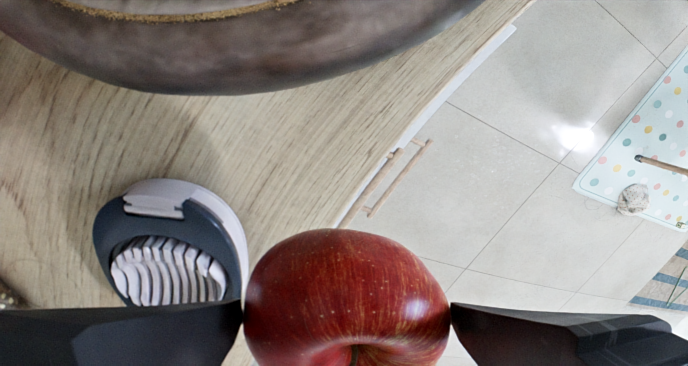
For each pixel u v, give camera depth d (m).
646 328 0.081
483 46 0.206
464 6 0.099
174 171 0.126
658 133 1.500
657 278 1.928
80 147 0.087
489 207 1.198
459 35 0.195
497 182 1.182
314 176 0.175
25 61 0.057
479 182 1.145
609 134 1.365
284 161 0.163
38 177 0.071
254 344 0.068
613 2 1.159
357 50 0.083
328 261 0.091
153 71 0.051
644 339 0.081
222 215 0.140
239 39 0.058
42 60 0.063
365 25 0.077
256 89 0.076
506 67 1.053
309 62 0.076
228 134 0.141
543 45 1.090
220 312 0.065
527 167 1.225
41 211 0.073
